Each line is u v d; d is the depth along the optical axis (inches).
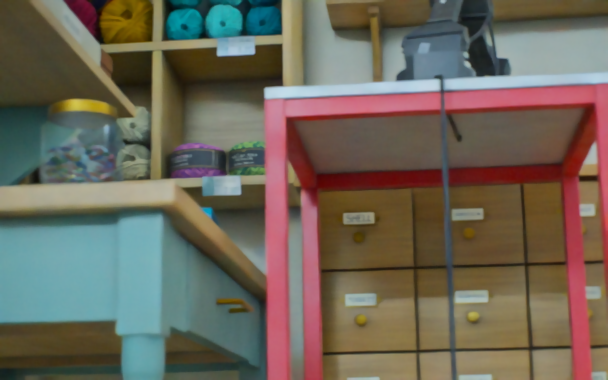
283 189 62.11
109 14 97.21
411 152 74.98
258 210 101.03
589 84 61.72
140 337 51.60
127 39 96.68
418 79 64.46
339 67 103.04
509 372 79.31
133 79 102.57
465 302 80.58
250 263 72.64
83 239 53.36
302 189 79.88
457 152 75.17
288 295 61.39
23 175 86.90
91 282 52.89
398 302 81.13
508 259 80.96
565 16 101.28
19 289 53.17
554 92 61.74
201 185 92.41
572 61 100.92
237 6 97.82
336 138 71.38
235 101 103.09
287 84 93.42
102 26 97.05
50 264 53.27
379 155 75.59
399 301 81.14
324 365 80.74
